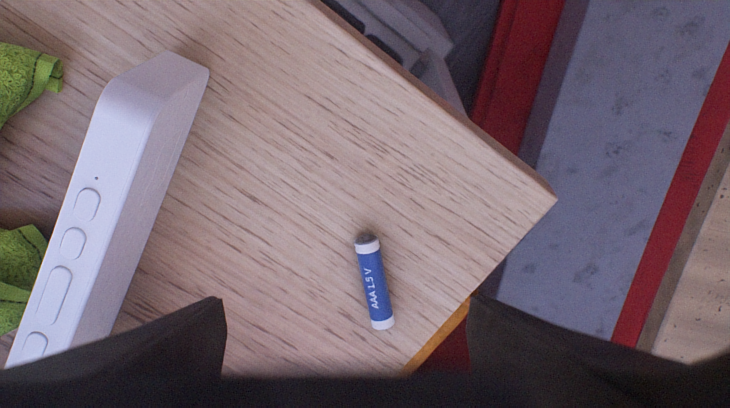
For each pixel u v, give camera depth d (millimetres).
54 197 306
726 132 297
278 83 286
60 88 287
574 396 89
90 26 280
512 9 869
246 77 286
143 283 320
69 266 235
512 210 303
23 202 307
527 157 865
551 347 97
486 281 944
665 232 333
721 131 304
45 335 245
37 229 305
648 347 324
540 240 851
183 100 251
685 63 774
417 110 289
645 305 338
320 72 284
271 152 296
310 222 307
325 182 301
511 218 305
